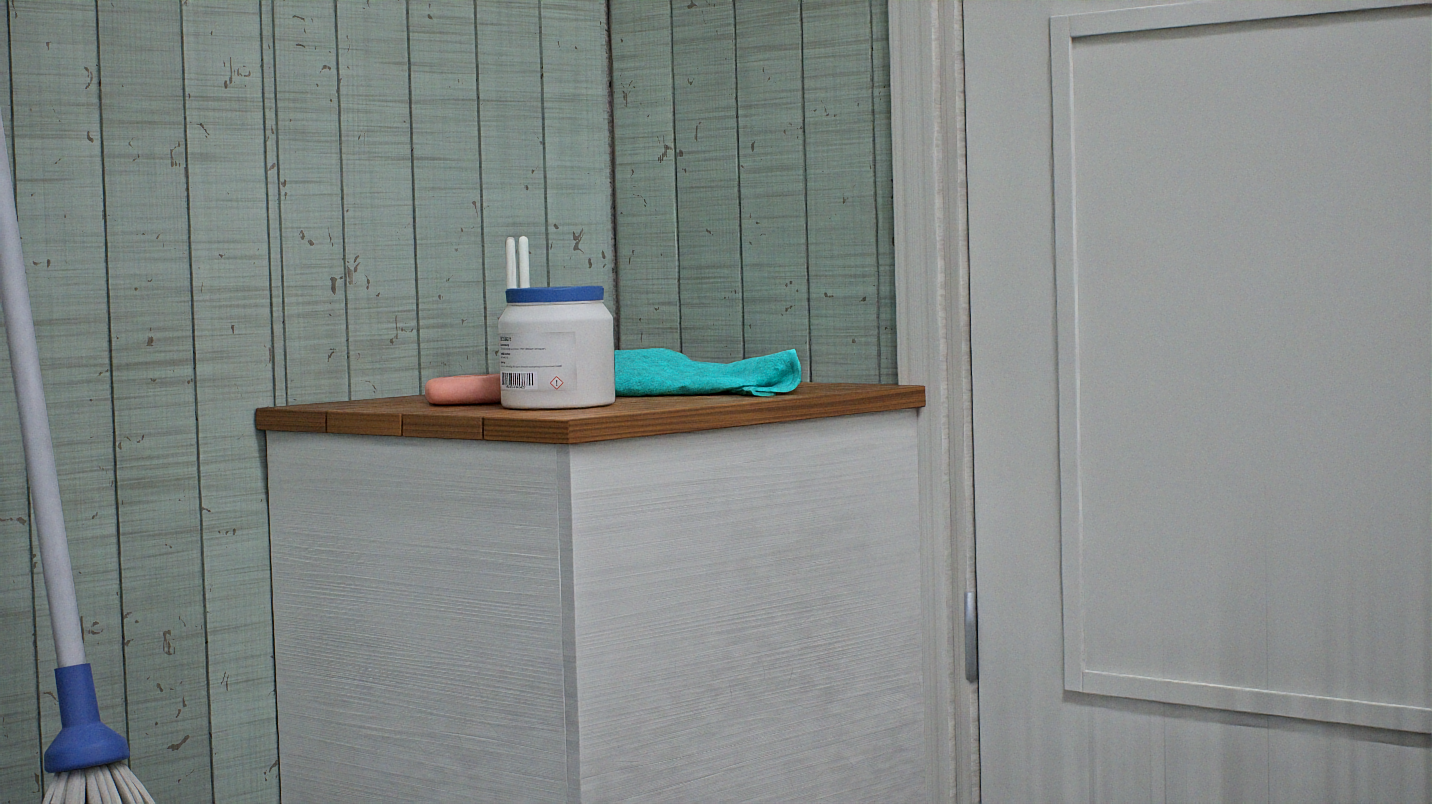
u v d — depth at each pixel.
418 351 2.596
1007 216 2.433
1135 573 2.356
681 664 2.252
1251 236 2.246
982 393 2.468
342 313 2.517
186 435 2.380
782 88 2.615
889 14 2.490
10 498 2.240
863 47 2.536
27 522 2.259
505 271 2.679
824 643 2.399
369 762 2.364
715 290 2.700
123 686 2.338
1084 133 2.365
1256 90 2.233
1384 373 2.163
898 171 2.495
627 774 2.204
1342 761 2.215
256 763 2.447
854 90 2.548
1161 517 2.332
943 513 2.483
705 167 2.699
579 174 2.758
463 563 2.251
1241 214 2.252
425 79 2.592
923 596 2.507
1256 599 2.266
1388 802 2.185
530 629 2.194
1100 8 2.343
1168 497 2.325
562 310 2.259
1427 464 2.140
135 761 2.343
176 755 2.378
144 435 2.345
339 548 2.375
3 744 2.239
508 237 2.475
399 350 2.573
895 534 2.477
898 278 2.504
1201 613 2.308
